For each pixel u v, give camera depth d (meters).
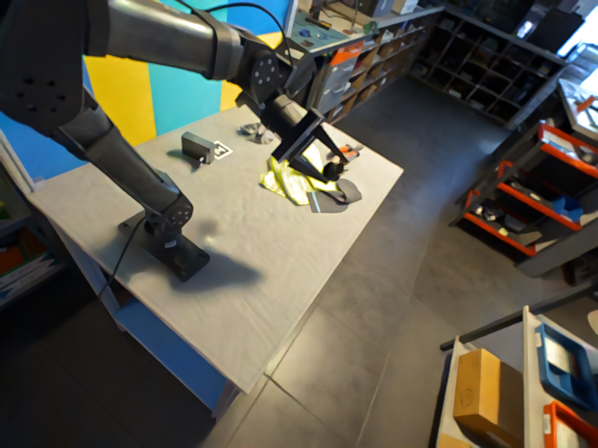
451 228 2.265
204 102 0.828
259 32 0.844
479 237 2.289
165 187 0.420
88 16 0.215
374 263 1.810
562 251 1.917
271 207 0.706
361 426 1.207
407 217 2.202
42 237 1.231
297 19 1.618
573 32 3.264
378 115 3.255
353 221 0.754
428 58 4.114
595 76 3.753
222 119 0.890
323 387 1.264
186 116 0.802
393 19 2.165
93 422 0.992
